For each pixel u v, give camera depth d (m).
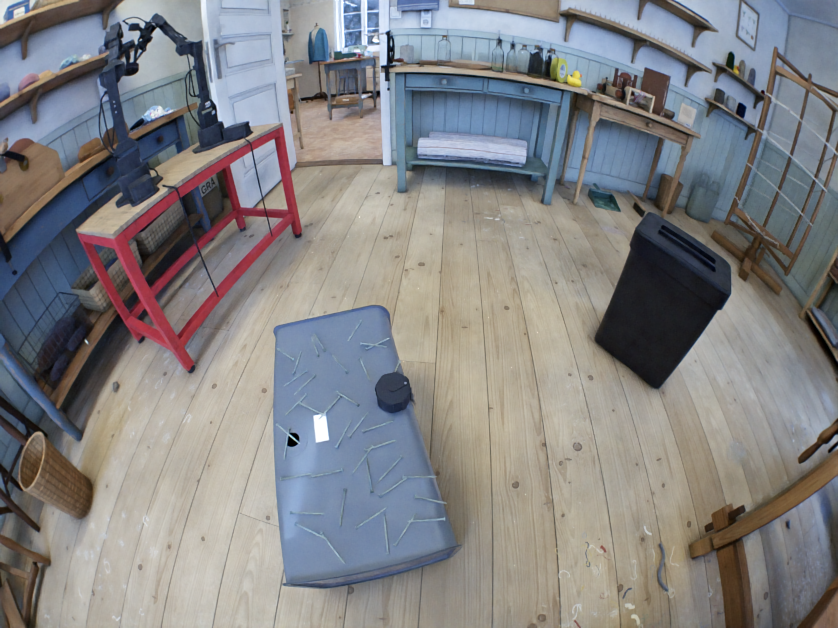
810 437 0.602
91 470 0.543
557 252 1.500
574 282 1.332
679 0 1.125
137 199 0.628
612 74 1.674
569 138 1.947
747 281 1.468
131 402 0.775
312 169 2.283
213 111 0.962
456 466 0.768
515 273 1.359
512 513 0.673
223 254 1.439
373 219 1.669
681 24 1.248
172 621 0.345
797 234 1.333
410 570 0.573
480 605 0.513
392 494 0.486
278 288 1.249
